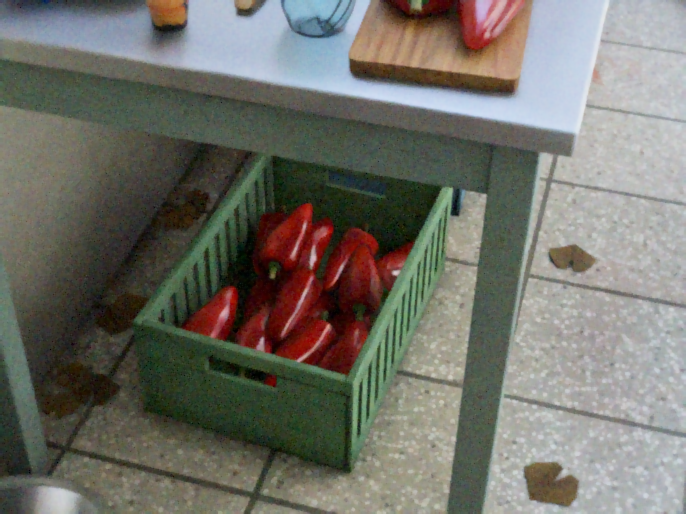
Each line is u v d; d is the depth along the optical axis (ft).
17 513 4.925
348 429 5.522
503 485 5.305
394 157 3.549
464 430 4.200
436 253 6.217
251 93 3.390
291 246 5.982
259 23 3.619
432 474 5.348
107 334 6.049
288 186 6.536
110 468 5.343
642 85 8.142
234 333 6.035
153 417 5.600
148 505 5.179
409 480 5.318
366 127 3.508
